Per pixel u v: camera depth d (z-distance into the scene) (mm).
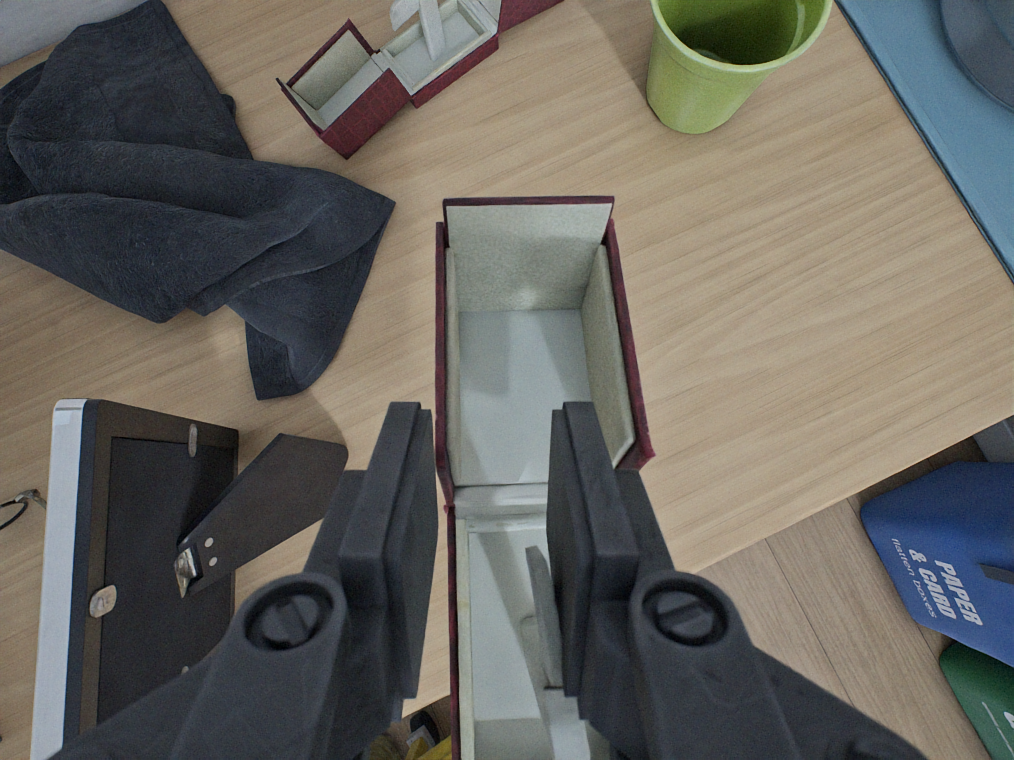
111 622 187
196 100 370
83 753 52
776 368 348
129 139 347
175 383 359
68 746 54
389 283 363
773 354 349
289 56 387
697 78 308
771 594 1146
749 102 372
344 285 359
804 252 357
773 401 345
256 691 54
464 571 133
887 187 361
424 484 91
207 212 335
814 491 338
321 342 348
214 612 299
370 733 70
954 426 340
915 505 1027
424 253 365
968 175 358
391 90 347
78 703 168
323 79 357
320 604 65
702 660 57
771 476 340
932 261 354
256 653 57
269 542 301
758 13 334
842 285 354
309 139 378
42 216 320
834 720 57
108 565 185
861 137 366
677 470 342
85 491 176
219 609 307
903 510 1038
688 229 361
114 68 371
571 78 378
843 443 341
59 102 351
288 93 333
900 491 1133
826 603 1140
